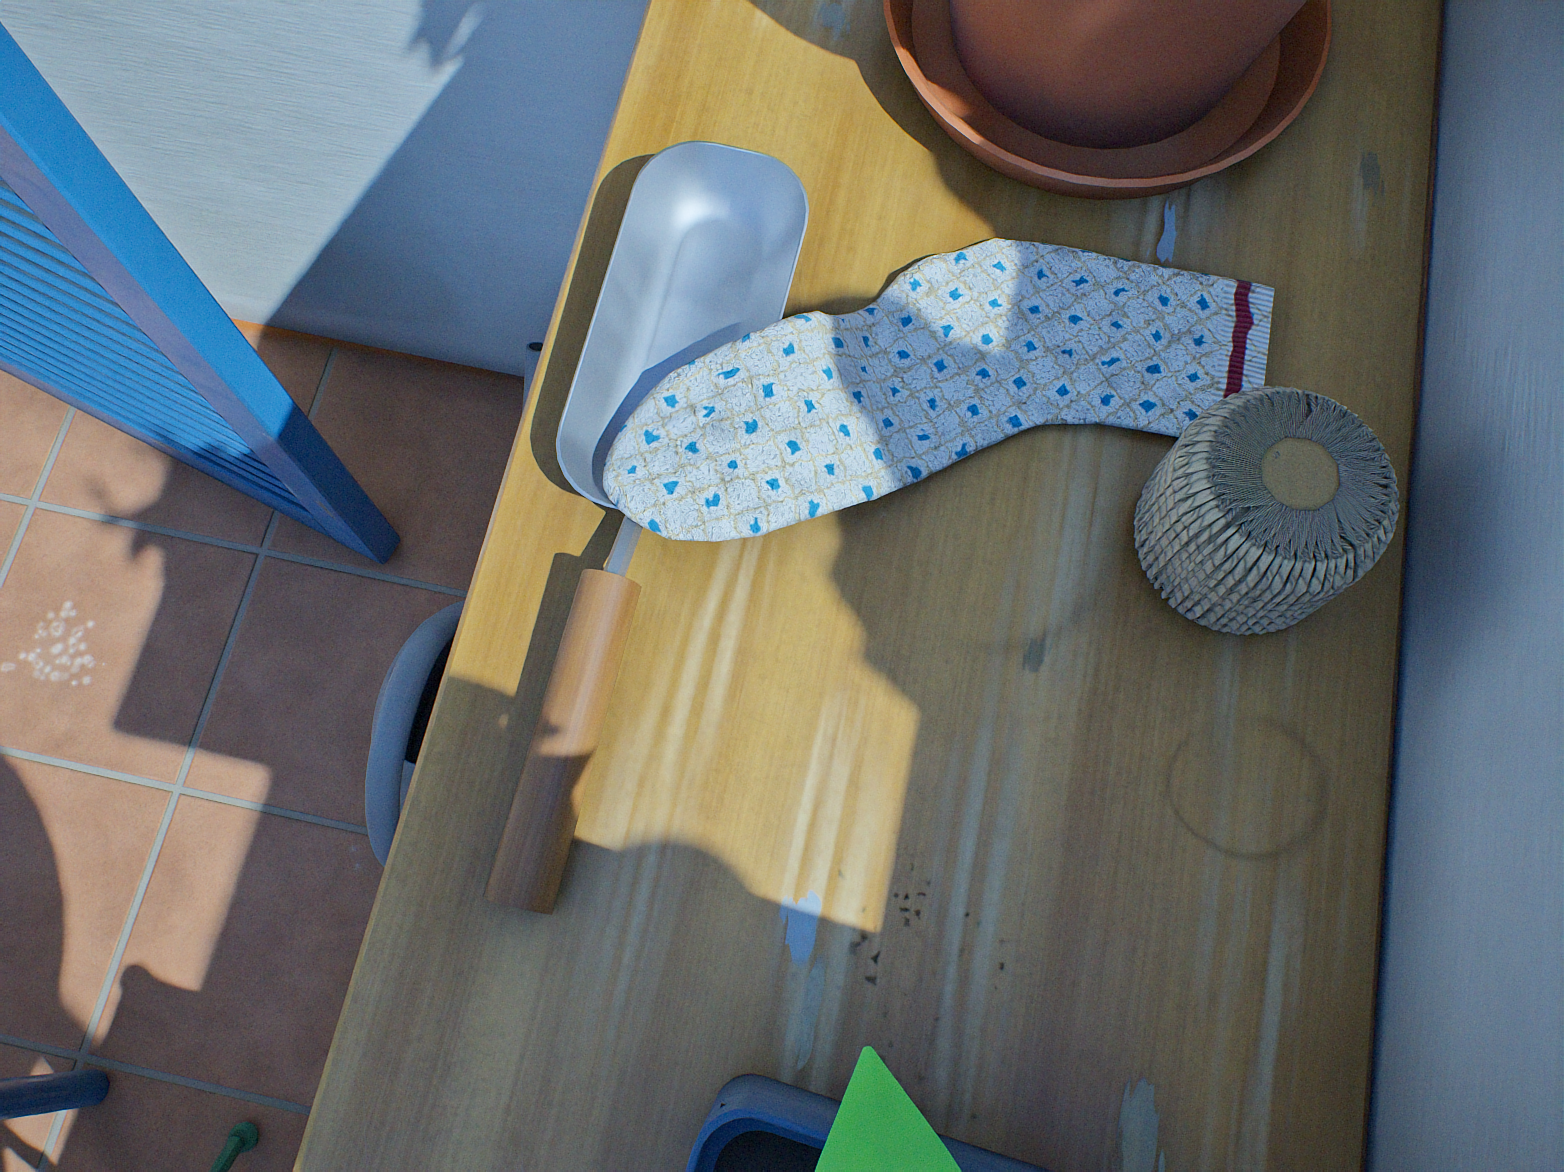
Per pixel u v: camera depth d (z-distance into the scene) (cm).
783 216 49.5
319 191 111.4
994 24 48.0
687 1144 41.4
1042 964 43.3
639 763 45.2
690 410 46.2
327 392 137.6
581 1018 42.6
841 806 44.8
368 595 130.7
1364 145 53.4
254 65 96.3
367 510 121.1
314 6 88.5
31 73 64.9
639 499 44.9
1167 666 46.5
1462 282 48.7
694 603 47.0
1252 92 53.5
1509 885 37.1
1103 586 47.4
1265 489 41.0
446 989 42.8
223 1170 109.8
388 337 136.4
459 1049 42.3
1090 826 44.7
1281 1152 41.5
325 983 119.1
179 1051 117.2
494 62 90.1
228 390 93.5
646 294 49.6
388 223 114.0
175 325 84.2
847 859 44.3
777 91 54.0
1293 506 40.8
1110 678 46.3
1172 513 42.6
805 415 45.9
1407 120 53.8
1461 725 41.8
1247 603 42.6
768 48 54.6
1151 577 46.0
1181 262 51.6
